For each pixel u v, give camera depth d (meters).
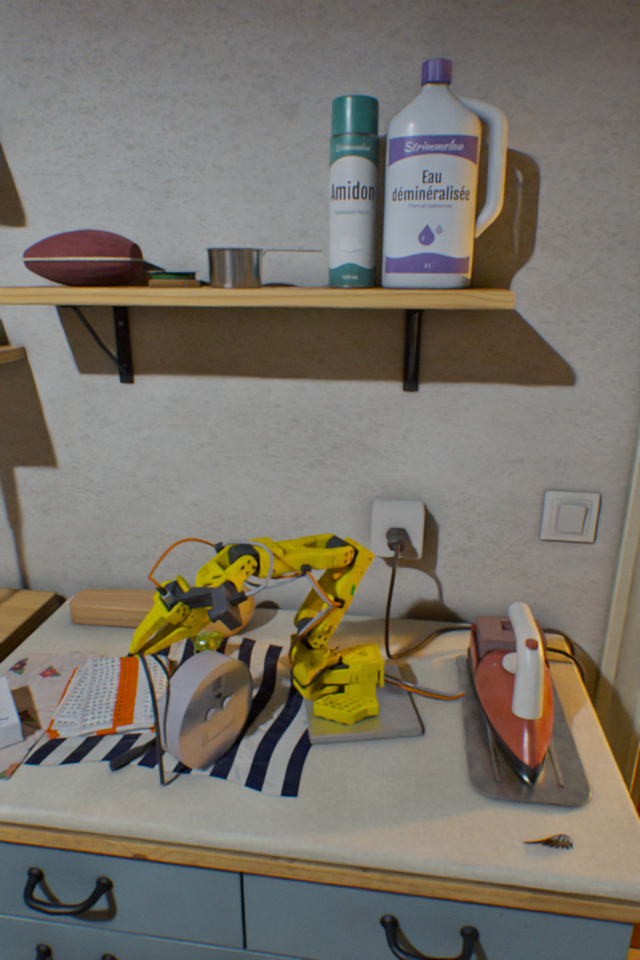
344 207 0.844
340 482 1.092
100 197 1.002
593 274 0.938
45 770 0.780
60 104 0.968
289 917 0.750
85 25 0.930
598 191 0.904
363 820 0.710
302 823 0.706
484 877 0.655
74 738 0.832
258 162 0.954
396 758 0.801
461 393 1.017
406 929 0.730
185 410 1.091
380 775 0.774
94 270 0.889
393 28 0.878
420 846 0.678
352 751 0.812
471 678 0.933
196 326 1.044
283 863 0.686
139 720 0.838
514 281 0.955
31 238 1.037
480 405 1.019
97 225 1.016
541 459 1.032
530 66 0.869
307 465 1.091
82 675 0.940
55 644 1.043
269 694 0.920
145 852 0.709
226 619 0.674
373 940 0.742
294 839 0.686
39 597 1.194
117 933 0.800
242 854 0.694
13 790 0.749
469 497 1.069
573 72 0.864
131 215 1.004
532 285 0.954
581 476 1.032
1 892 0.807
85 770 0.780
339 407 1.052
